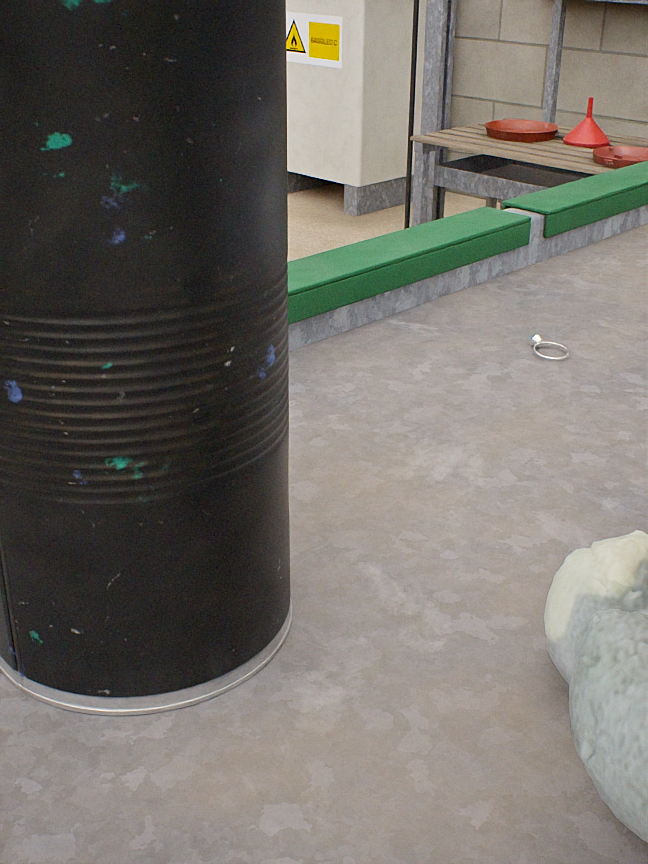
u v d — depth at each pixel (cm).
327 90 354.4
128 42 23.1
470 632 34.9
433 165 306.1
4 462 28.2
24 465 27.9
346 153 357.2
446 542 39.9
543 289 67.3
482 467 45.4
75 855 26.5
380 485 43.9
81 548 28.6
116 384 26.5
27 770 29.1
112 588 29.1
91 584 29.1
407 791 28.5
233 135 25.4
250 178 26.3
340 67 347.1
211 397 27.7
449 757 29.7
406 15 348.0
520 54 357.3
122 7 22.7
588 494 43.3
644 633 24.1
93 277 25.2
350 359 56.3
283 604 33.8
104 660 30.2
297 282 56.4
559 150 268.1
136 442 27.3
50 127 23.6
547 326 61.2
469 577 37.8
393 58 350.1
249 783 28.7
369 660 33.5
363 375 54.4
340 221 357.0
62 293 25.3
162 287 25.7
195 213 25.4
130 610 29.5
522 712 31.4
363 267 59.0
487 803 28.2
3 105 23.5
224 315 27.1
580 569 30.1
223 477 29.0
